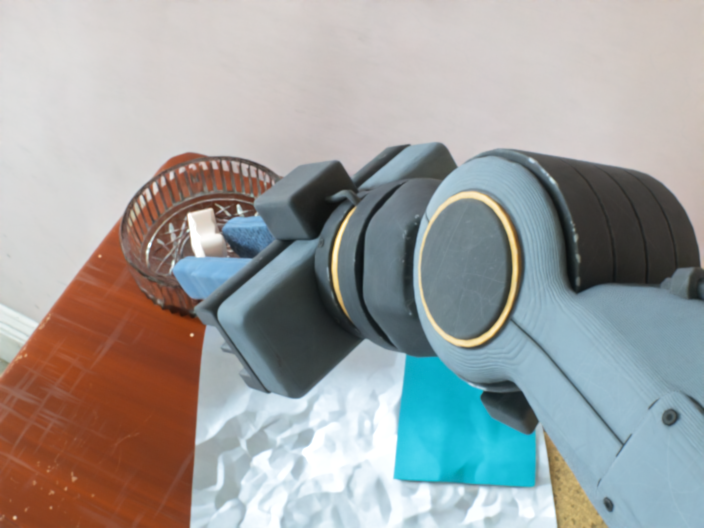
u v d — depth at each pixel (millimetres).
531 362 242
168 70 715
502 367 252
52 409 561
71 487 522
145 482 523
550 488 497
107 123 816
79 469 531
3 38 796
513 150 261
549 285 237
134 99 768
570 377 229
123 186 886
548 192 247
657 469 200
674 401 200
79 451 539
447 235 266
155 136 794
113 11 692
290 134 702
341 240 337
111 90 774
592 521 481
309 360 359
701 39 461
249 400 556
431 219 277
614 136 546
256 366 364
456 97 590
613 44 496
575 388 227
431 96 601
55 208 998
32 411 560
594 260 240
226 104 713
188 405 558
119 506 513
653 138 531
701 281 220
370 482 510
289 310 353
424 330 287
